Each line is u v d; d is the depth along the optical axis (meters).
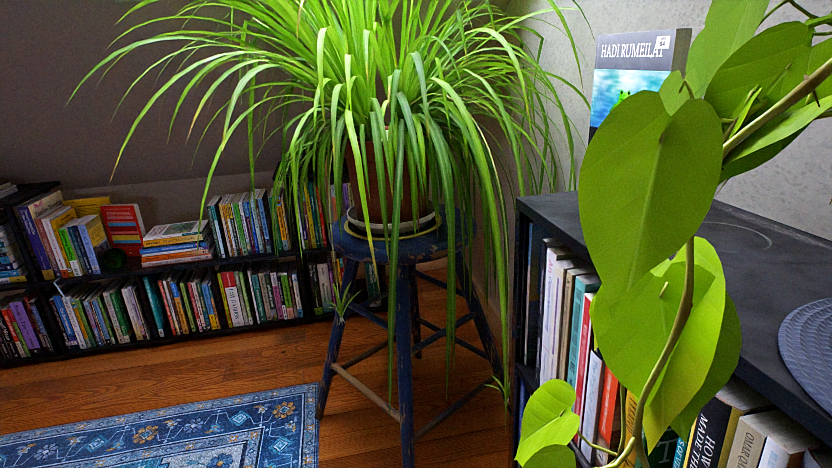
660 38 0.505
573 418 0.297
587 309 0.528
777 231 0.505
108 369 1.642
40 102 1.340
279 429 1.322
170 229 1.700
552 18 1.050
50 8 1.058
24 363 1.704
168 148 1.667
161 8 1.106
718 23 0.292
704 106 0.131
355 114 0.821
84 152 1.607
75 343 1.706
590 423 0.554
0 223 1.573
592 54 0.913
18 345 1.669
